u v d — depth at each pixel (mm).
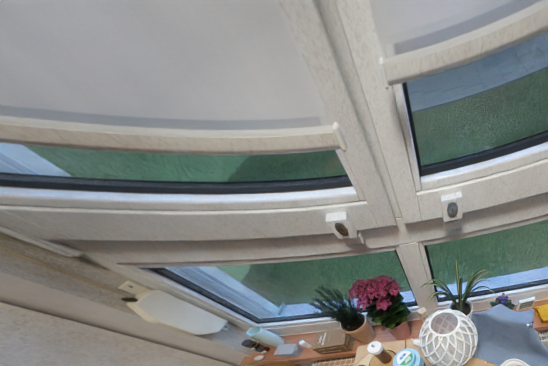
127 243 629
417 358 462
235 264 678
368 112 416
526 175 497
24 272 610
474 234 622
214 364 952
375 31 352
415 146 463
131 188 530
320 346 869
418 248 640
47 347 682
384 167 476
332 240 606
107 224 571
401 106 404
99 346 739
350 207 515
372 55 365
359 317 808
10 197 543
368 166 449
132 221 561
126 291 712
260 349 939
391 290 652
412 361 442
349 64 381
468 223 587
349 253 648
